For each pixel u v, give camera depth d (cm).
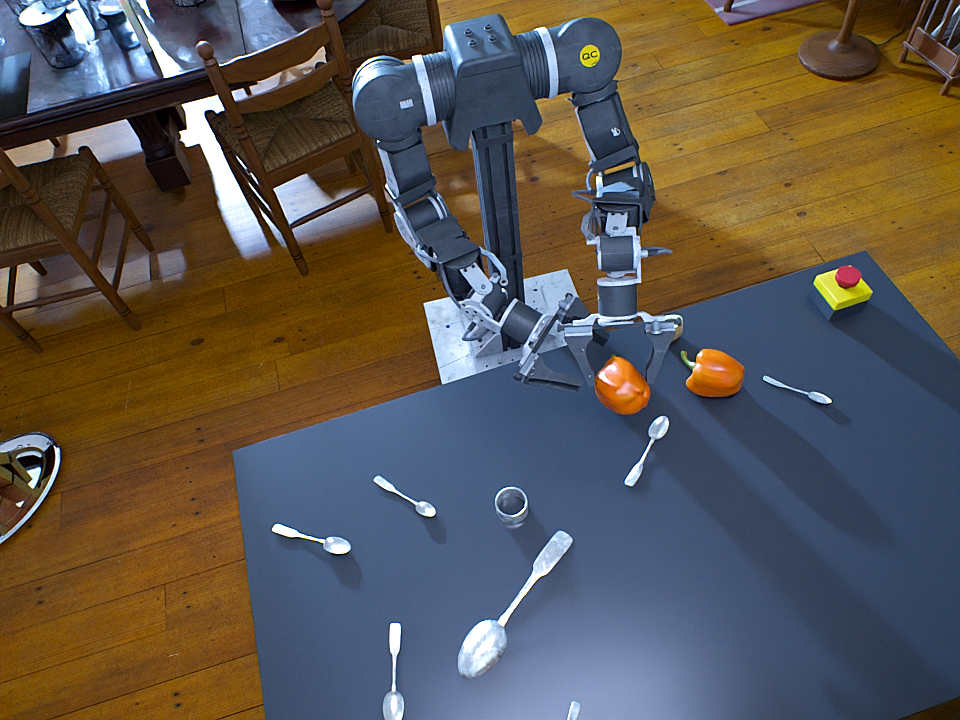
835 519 111.0
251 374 230.6
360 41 249.2
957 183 245.5
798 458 117.1
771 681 99.5
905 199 243.8
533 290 176.1
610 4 325.7
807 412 121.5
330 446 127.2
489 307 112.7
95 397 231.7
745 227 244.1
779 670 100.1
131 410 227.5
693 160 264.6
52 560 201.6
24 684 183.4
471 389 130.8
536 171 269.7
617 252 102.8
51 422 228.0
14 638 190.3
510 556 112.9
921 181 247.6
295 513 120.7
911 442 116.7
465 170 273.9
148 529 204.0
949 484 112.3
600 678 101.9
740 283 231.2
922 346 126.4
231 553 197.4
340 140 222.5
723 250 239.5
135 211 279.9
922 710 95.8
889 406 120.6
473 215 260.2
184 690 178.6
